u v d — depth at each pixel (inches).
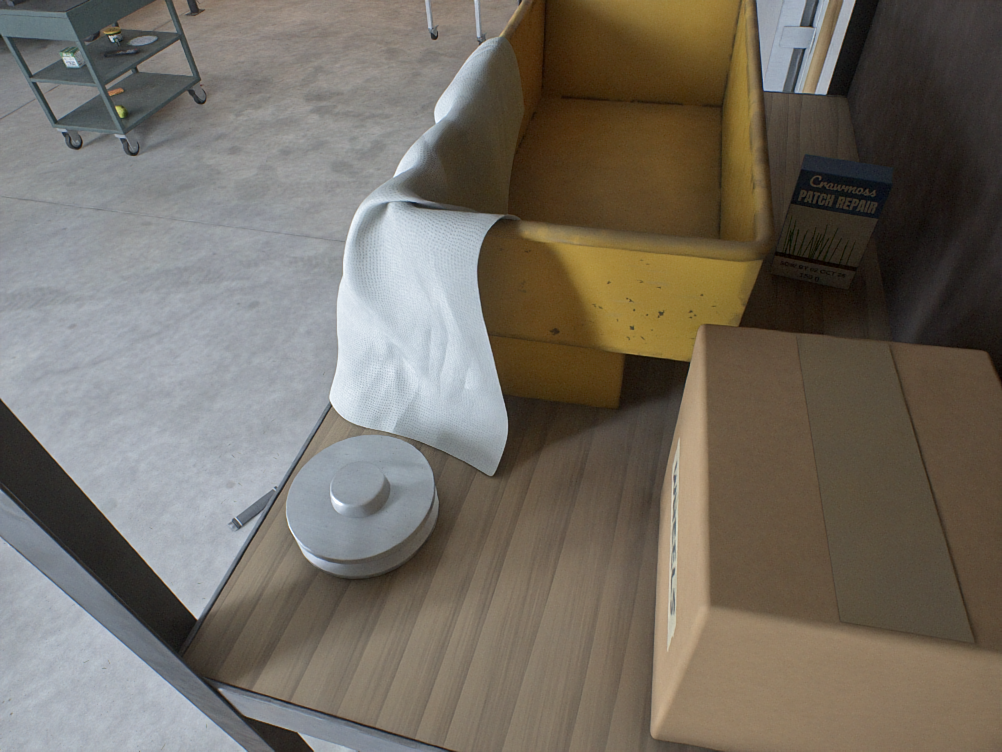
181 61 194.36
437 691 15.64
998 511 10.87
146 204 138.66
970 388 12.75
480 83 19.85
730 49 26.93
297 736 24.15
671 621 12.70
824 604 9.91
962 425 12.13
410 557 17.94
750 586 10.15
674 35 27.14
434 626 16.73
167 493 87.21
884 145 28.12
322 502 18.15
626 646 16.19
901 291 23.21
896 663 9.93
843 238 23.82
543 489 19.47
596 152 25.81
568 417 21.35
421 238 14.96
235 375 102.10
